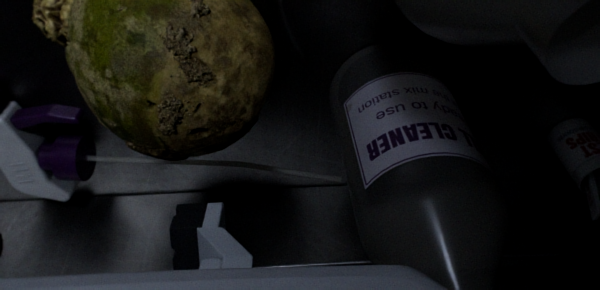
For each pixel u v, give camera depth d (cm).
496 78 43.8
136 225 45.8
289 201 48.5
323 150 47.2
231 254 14.6
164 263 43.1
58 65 39.3
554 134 47.6
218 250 14.8
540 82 44.5
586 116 47.5
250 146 46.1
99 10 28.6
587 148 44.7
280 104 43.4
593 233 47.3
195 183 48.4
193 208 17.0
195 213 16.8
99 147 44.6
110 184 47.5
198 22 28.3
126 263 43.0
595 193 42.5
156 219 46.4
